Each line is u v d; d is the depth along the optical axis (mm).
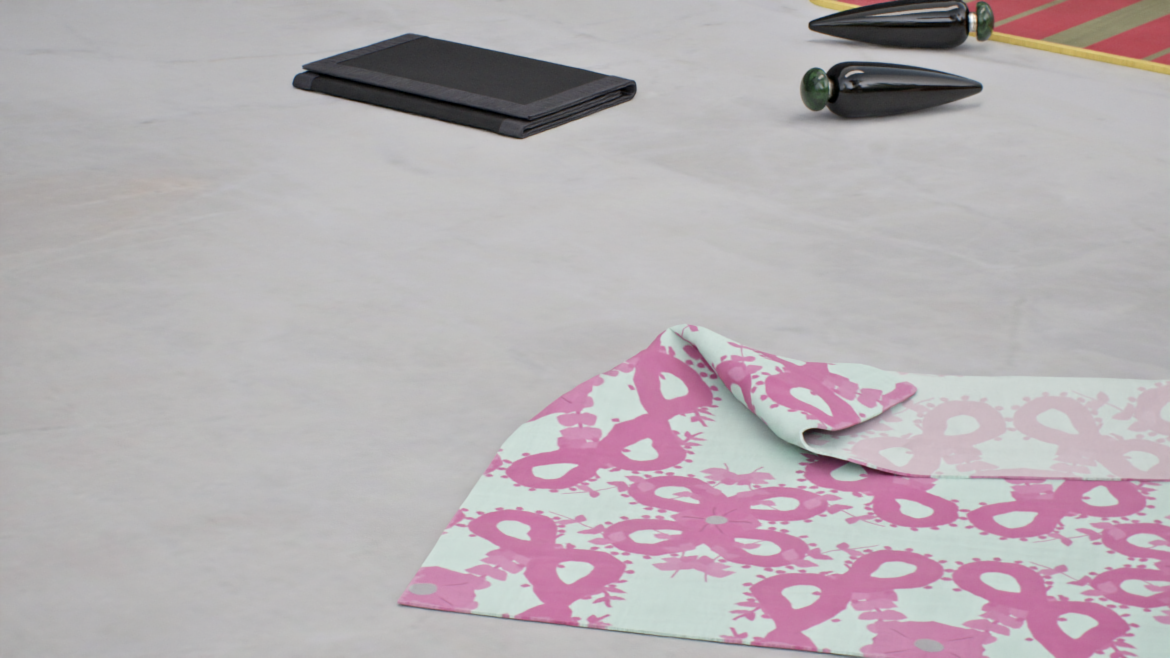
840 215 1219
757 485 957
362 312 1100
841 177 1266
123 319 1087
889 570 900
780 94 1382
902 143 1314
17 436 983
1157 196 1253
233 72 1394
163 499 939
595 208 1220
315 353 1060
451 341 1074
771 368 1005
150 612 865
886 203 1235
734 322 1100
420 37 1422
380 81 1351
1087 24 1501
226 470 962
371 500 942
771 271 1153
